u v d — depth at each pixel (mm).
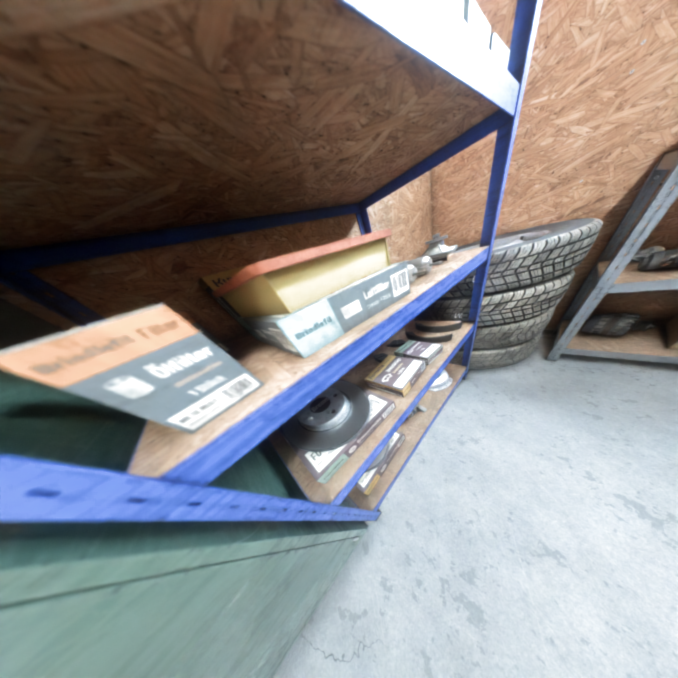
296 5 128
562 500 501
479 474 608
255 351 319
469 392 904
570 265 605
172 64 135
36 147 156
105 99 141
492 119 373
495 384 897
